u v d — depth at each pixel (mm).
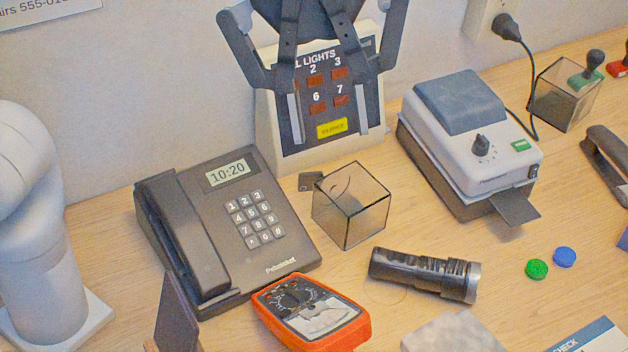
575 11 1401
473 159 1077
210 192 1070
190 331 824
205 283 974
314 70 1113
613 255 1108
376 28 1132
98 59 983
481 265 1085
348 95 1156
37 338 937
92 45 964
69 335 954
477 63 1370
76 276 917
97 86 1011
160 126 1113
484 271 1078
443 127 1113
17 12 882
